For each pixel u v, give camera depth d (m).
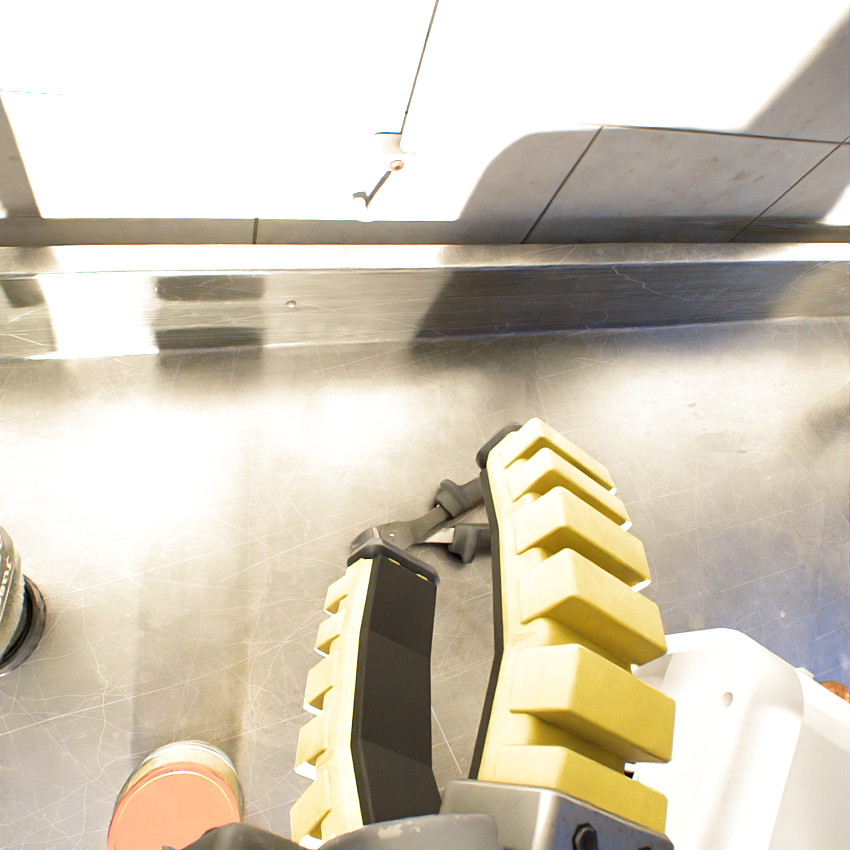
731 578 0.569
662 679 0.389
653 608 0.117
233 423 0.490
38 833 0.383
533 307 0.546
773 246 0.565
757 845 0.272
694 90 0.406
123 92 0.327
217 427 0.486
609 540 0.121
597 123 0.419
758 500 0.603
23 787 0.388
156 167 0.379
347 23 0.317
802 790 0.286
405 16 0.320
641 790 0.096
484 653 0.489
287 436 0.498
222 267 0.416
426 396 0.542
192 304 0.442
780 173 0.509
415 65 0.348
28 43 0.295
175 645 0.434
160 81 0.326
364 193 0.435
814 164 0.506
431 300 0.500
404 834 0.090
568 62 0.366
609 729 0.096
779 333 0.677
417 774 0.135
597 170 0.462
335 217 0.452
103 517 0.446
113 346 0.473
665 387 0.614
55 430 0.455
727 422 0.621
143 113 0.342
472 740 0.467
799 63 0.401
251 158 0.387
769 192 0.531
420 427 0.532
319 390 0.517
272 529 0.474
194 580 0.449
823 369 0.679
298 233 0.460
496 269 0.478
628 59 0.373
